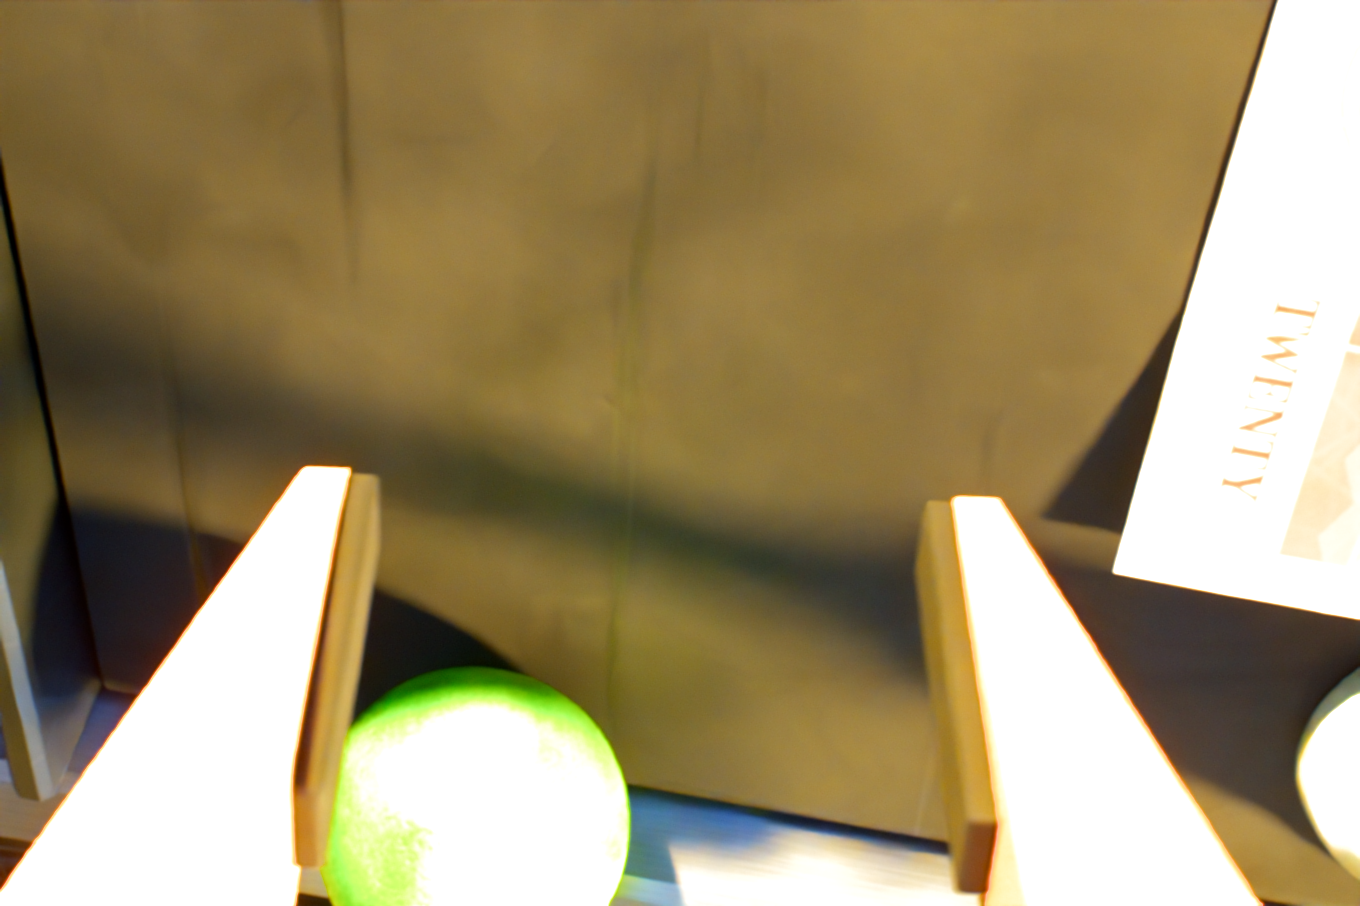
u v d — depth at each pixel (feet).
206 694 0.494
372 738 1.430
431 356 1.340
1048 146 1.166
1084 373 1.264
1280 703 1.417
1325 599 1.319
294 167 1.260
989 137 1.168
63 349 1.388
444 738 1.412
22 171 1.296
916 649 1.440
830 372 1.295
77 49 1.230
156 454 1.438
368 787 1.411
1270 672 1.400
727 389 1.317
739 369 1.305
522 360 1.329
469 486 1.409
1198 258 1.197
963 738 0.508
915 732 1.495
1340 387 1.234
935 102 1.159
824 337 1.278
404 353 1.342
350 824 1.414
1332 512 1.283
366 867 1.406
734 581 1.426
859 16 1.133
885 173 1.195
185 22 1.206
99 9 1.210
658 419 1.343
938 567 0.554
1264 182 1.156
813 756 1.529
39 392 1.424
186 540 1.489
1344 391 1.235
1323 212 1.162
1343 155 1.137
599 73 1.183
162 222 1.304
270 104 1.233
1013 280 1.228
